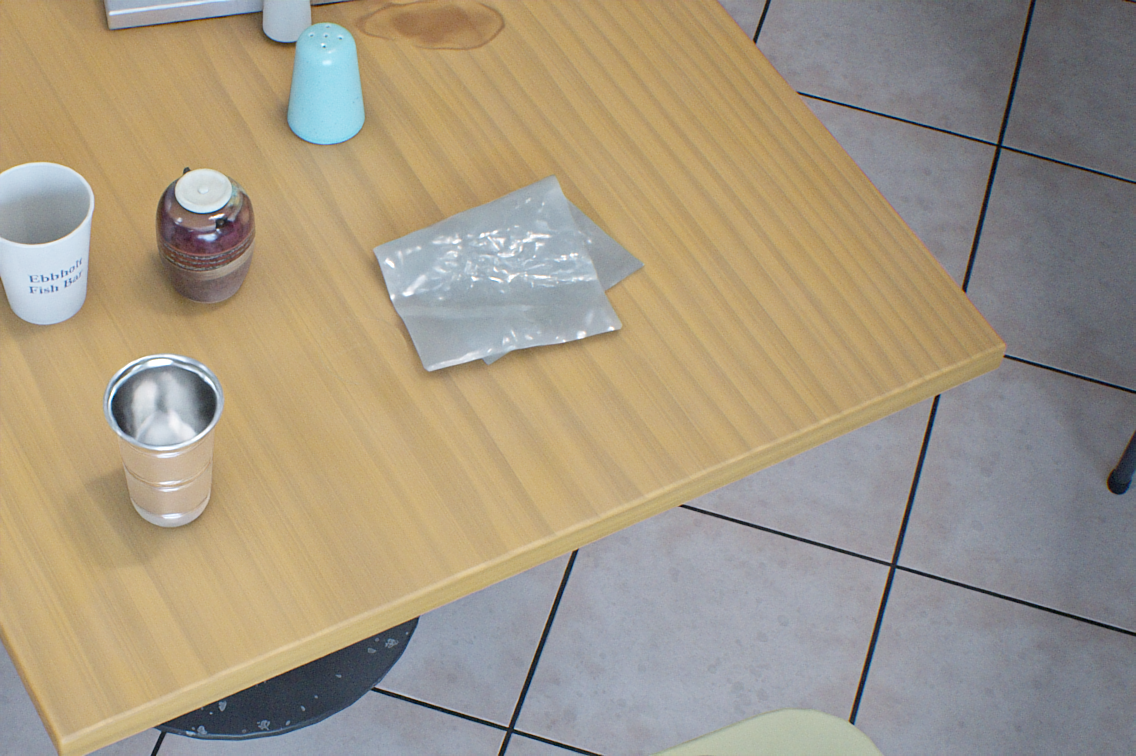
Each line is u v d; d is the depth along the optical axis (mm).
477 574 1636
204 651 1599
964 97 2926
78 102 1891
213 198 1713
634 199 1823
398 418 1707
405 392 1720
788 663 2464
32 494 1675
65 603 1623
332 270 1787
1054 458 2607
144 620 1614
